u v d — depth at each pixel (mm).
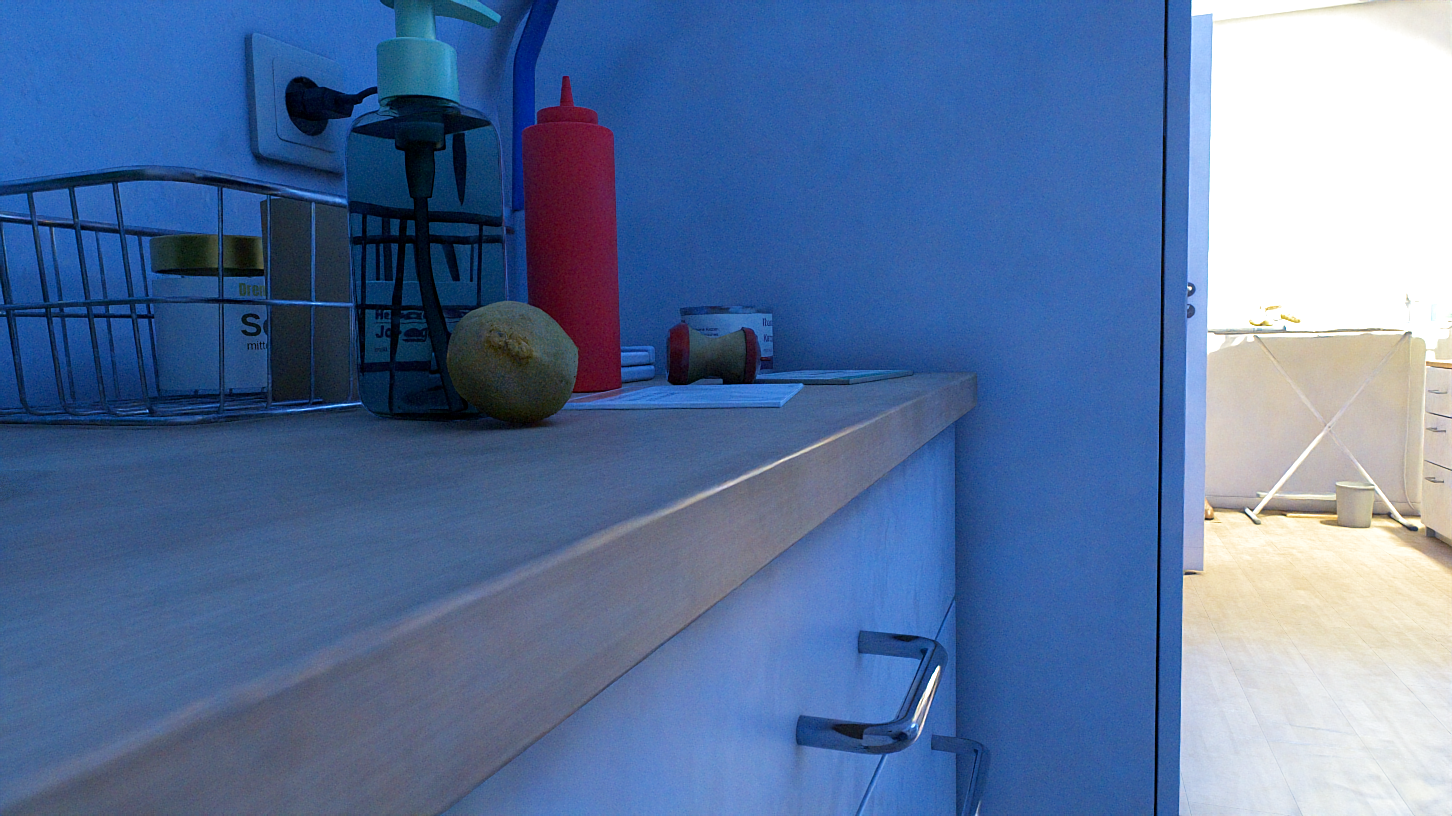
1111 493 713
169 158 565
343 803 94
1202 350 3377
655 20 813
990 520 746
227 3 603
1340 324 4078
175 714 78
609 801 185
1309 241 4465
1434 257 4295
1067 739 739
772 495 229
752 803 269
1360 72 4338
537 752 160
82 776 70
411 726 104
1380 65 4309
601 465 226
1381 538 3940
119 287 536
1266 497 4379
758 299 800
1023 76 711
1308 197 4451
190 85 579
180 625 102
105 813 71
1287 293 4514
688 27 803
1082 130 699
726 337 587
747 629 264
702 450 252
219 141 598
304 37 664
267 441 305
